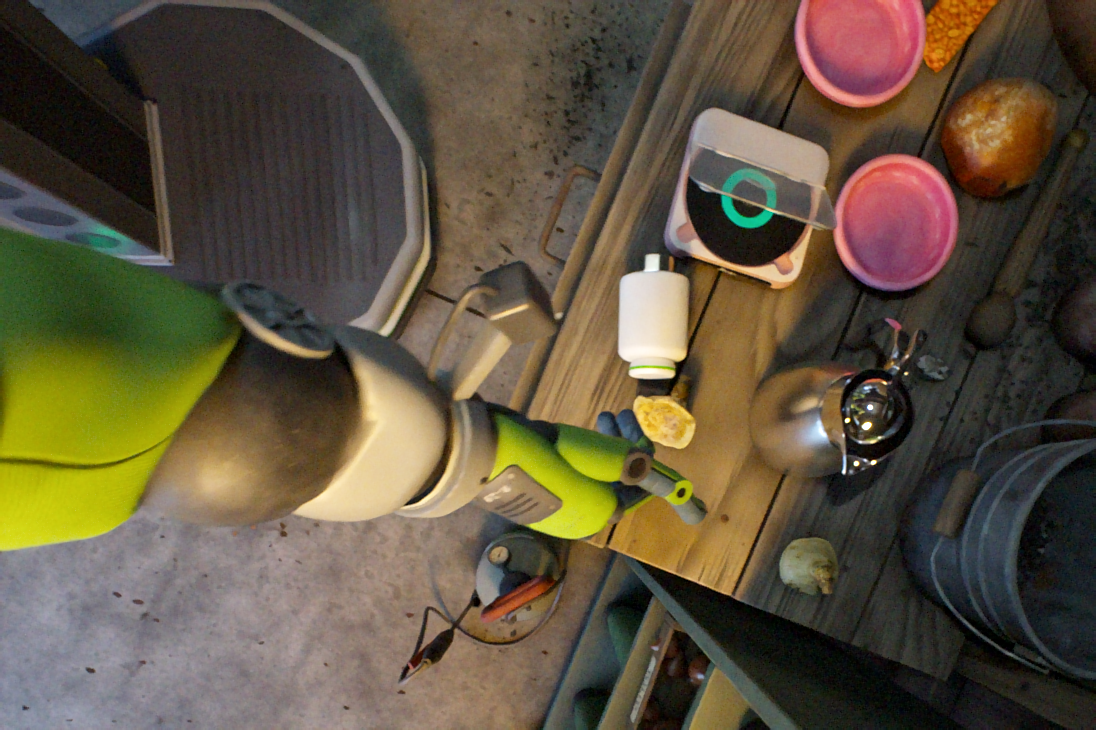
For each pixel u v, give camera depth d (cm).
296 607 141.8
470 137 136.7
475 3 134.3
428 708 147.9
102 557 135.6
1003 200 64.0
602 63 138.7
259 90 107.4
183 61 105.6
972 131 58.7
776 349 62.6
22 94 78.5
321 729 145.2
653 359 56.1
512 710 150.5
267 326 18.2
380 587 143.8
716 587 64.2
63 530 15.0
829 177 61.5
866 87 60.2
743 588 64.5
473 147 137.0
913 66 58.5
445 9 133.6
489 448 27.4
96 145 91.5
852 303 63.1
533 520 32.4
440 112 135.5
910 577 66.3
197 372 16.0
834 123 61.1
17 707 136.5
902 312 63.8
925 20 58.3
